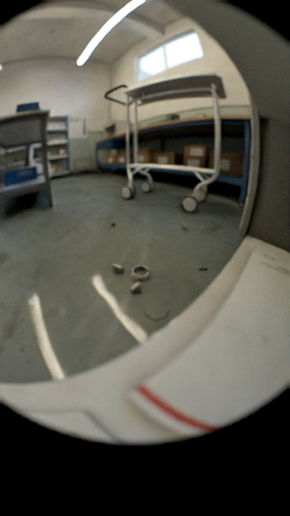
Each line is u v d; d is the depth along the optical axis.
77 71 2.472
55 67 2.052
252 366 0.051
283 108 0.126
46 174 0.942
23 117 0.672
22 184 1.049
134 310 0.295
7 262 0.400
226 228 0.671
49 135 2.870
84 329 0.237
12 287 0.300
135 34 1.470
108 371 0.094
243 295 0.159
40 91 2.204
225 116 0.909
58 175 3.366
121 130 2.854
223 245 0.531
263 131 0.251
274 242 0.351
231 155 1.171
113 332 0.237
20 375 0.074
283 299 0.118
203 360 0.086
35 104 0.728
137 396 0.054
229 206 1.014
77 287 0.355
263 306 0.126
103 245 0.562
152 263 0.461
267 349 0.061
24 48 0.881
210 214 0.858
